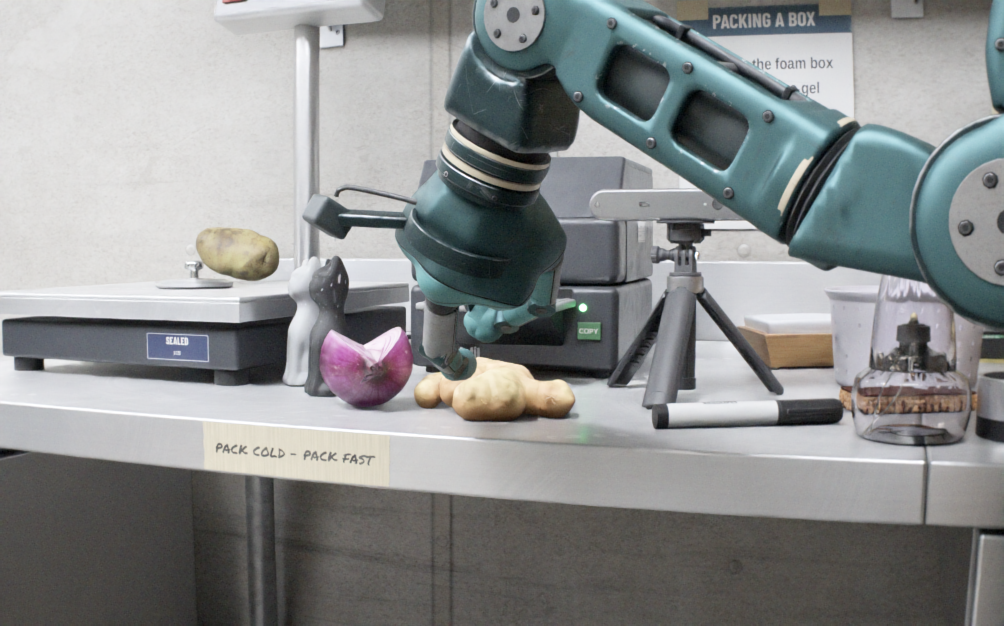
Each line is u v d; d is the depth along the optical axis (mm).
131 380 1046
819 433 743
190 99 1713
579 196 1059
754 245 1409
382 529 1628
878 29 1333
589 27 556
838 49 1350
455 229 634
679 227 913
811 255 500
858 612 1379
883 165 474
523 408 813
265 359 1038
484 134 605
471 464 752
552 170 1084
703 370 1109
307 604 1684
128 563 1466
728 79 516
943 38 1303
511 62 585
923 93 1317
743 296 1396
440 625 1602
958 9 1293
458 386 816
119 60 1761
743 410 771
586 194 1058
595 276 1042
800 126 497
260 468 813
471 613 1583
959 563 750
